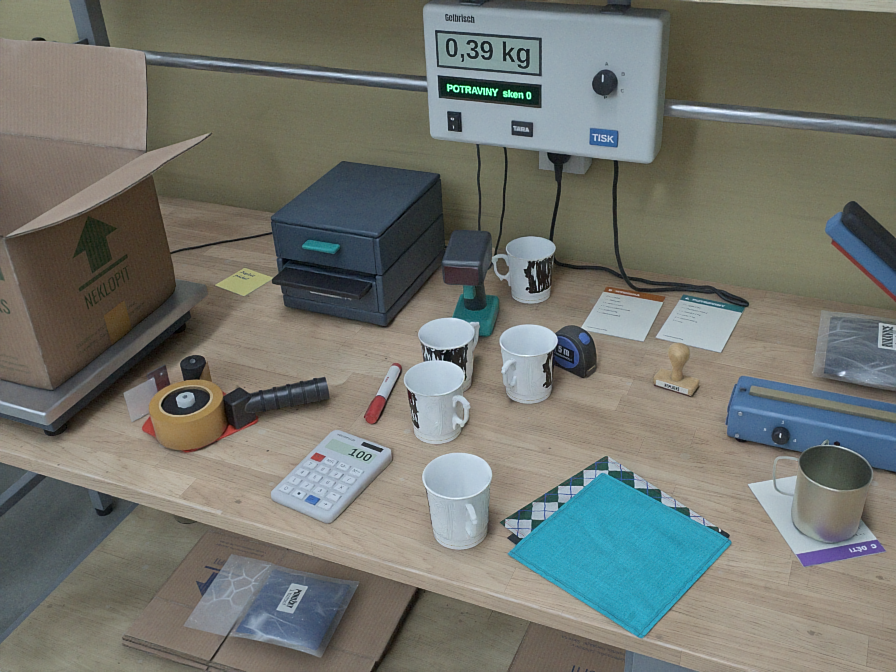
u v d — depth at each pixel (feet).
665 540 3.853
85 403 4.736
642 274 5.671
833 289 5.405
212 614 6.330
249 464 4.388
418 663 6.063
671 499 4.054
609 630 3.523
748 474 4.178
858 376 4.596
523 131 4.556
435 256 5.742
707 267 5.643
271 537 4.060
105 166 4.987
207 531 6.981
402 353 5.089
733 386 4.713
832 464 3.897
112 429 4.654
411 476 4.268
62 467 4.434
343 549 3.915
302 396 4.618
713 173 5.335
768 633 3.467
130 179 4.223
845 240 3.765
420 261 5.551
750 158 5.210
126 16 6.382
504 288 5.609
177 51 6.363
